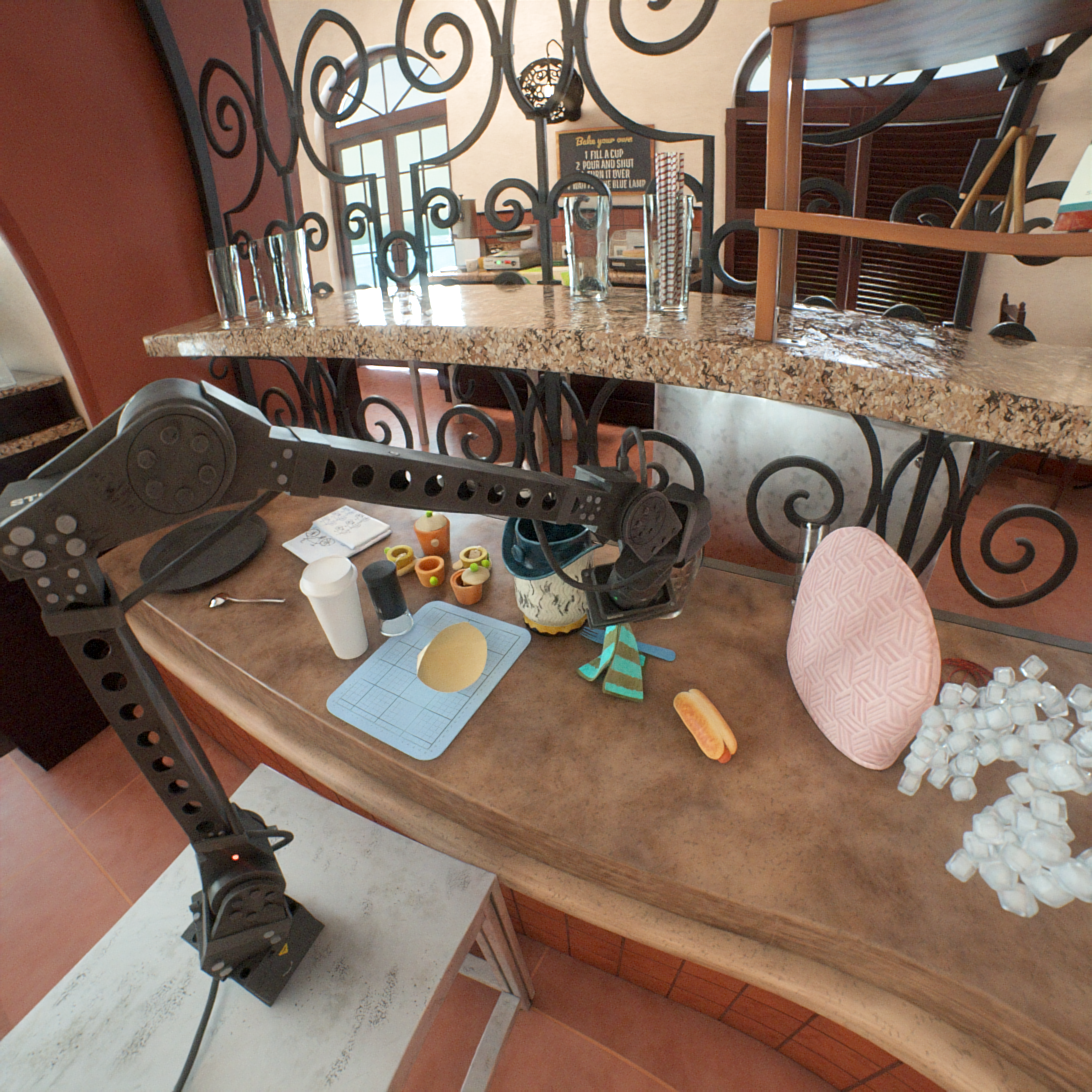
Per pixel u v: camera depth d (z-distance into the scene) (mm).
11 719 1205
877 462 848
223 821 368
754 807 632
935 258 2456
